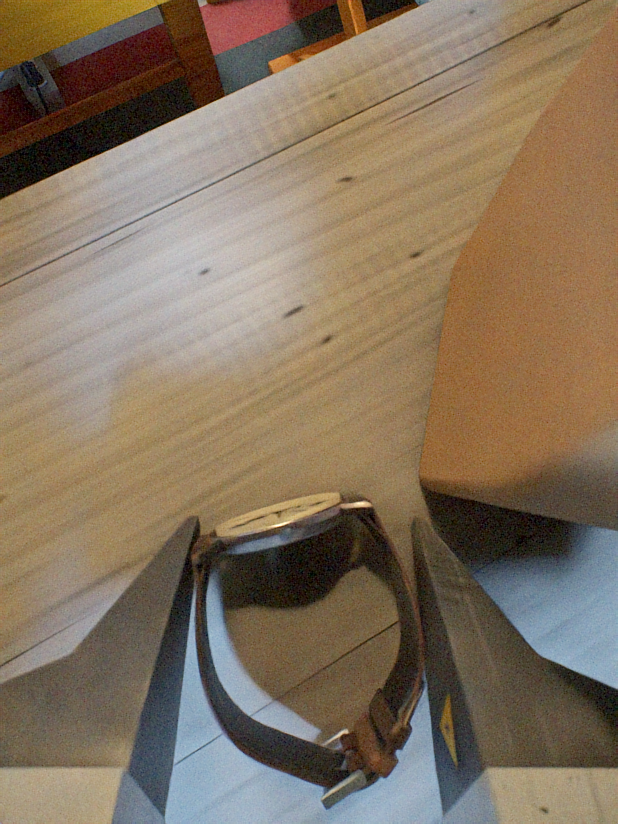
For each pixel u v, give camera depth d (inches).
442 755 4.34
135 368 6.25
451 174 6.93
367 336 6.43
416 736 5.54
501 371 3.91
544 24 7.47
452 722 4.01
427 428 5.97
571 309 2.97
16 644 5.59
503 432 3.61
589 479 2.73
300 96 7.09
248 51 41.65
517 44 7.38
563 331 3.01
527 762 3.44
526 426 3.24
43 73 38.44
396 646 5.71
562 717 3.63
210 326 6.39
